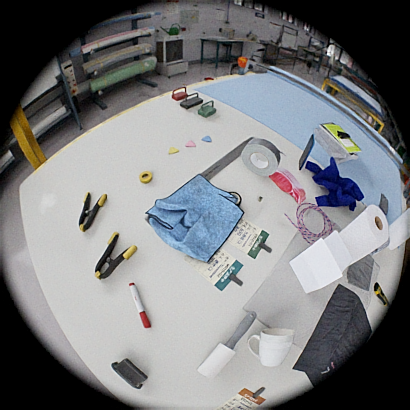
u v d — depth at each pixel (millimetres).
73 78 1654
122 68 2373
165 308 469
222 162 746
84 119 2412
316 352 376
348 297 468
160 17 2200
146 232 586
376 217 382
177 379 352
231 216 606
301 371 348
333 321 429
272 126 924
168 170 720
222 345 385
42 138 2065
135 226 594
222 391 331
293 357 382
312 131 952
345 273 519
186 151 778
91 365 334
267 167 673
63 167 725
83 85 2197
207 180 691
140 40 2455
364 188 747
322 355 360
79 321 410
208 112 902
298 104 1141
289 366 365
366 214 381
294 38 4934
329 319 434
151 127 867
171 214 598
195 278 520
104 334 404
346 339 381
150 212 597
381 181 803
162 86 2947
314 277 439
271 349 345
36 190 651
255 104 1048
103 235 570
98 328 411
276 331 427
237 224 613
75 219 591
